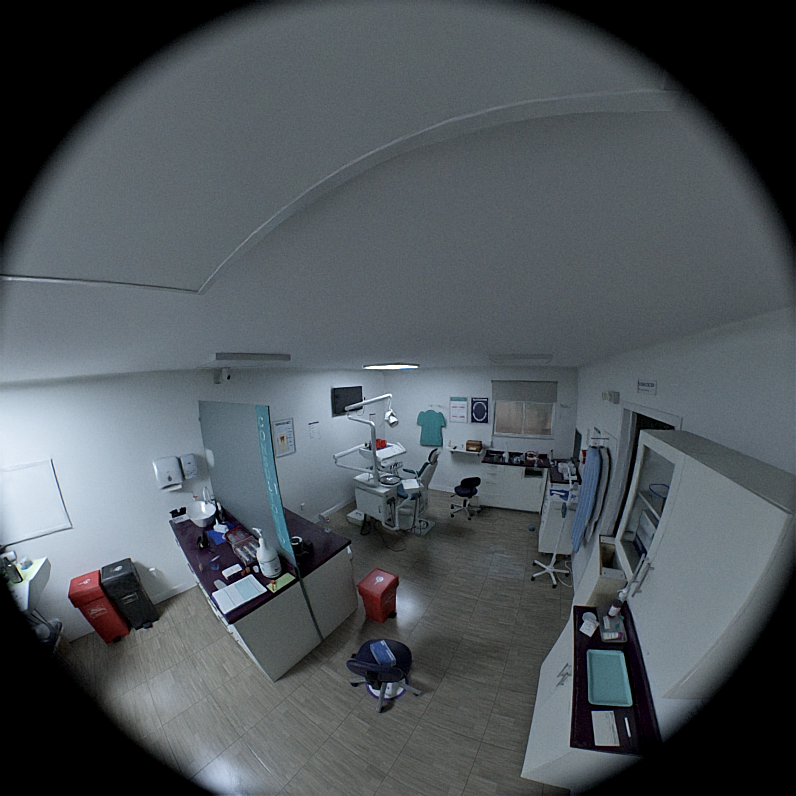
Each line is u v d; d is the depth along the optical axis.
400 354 2.154
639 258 0.243
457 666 1.236
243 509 1.710
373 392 4.965
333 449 4.011
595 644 0.641
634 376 1.279
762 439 0.230
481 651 1.349
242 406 1.448
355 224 0.271
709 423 0.492
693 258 0.175
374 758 0.521
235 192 0.131
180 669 0.782
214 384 2.258
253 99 0.056
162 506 1.652
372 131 0.098
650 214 0.144
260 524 1.564
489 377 4.156
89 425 1.068
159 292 0.326
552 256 0.321
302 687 0.996
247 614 0.981
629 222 0.175
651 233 0.175
